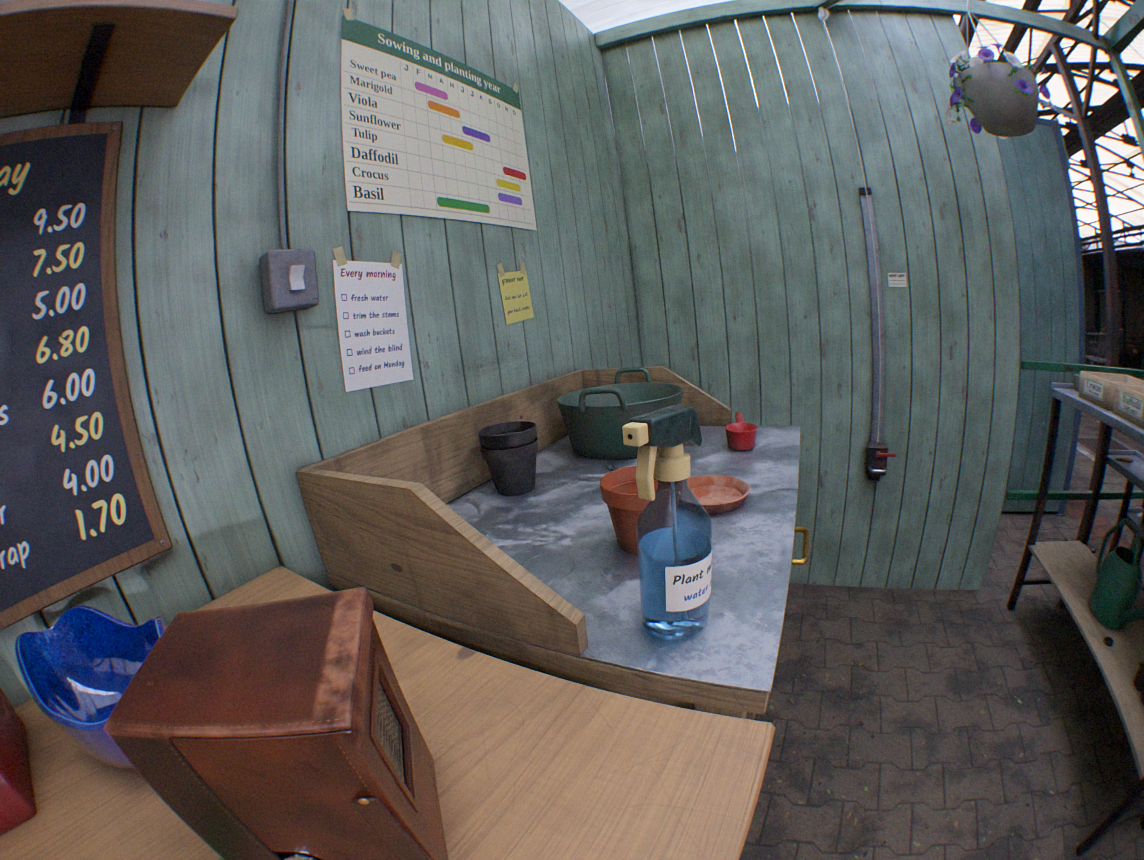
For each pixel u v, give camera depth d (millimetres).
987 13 623
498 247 993
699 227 1556
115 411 347
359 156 634
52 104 177
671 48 1353
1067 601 749
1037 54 1070
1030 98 494
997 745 680
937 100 948
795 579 1734
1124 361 4147
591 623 460
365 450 679
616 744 261
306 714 129
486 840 193
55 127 196
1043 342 1474
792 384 1556
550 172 1179
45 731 169
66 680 208
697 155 1469
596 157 1448
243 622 184
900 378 1347
